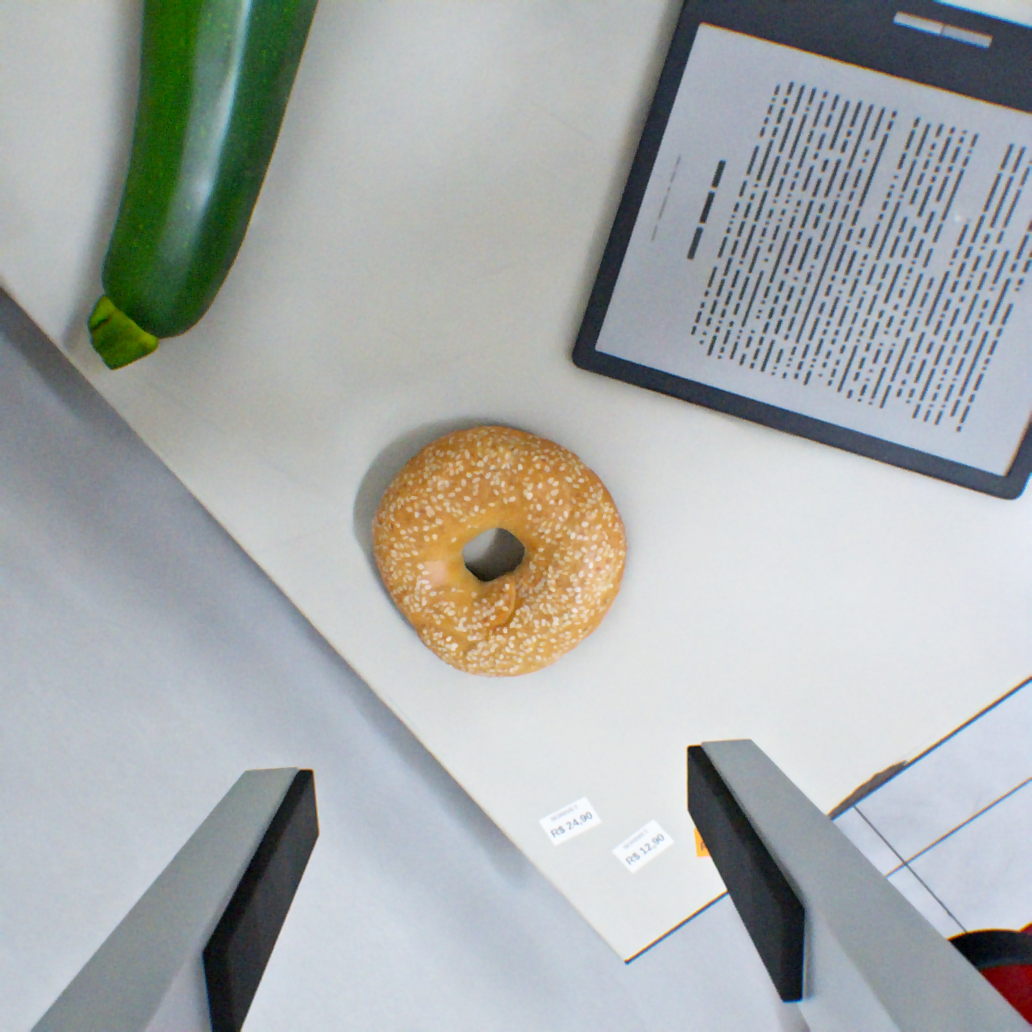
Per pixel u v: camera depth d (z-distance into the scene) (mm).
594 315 245
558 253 250
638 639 267
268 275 262
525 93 244
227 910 67
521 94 244
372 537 272
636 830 278
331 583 277
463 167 250
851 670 260
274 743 281
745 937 543
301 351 265
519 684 274
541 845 283
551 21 240
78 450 313
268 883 73
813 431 243
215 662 287
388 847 291
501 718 277
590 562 237
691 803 94
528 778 279
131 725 233
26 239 270
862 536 253
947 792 1168
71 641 238
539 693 274
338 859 264
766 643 262
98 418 343
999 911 1187
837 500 252
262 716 286
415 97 248
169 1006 55
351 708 340
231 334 267
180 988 57
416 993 248
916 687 258
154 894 67
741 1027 430
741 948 521
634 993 361
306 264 260
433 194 252
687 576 261
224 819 81
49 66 260
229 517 277
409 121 249
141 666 254
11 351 326
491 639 246
